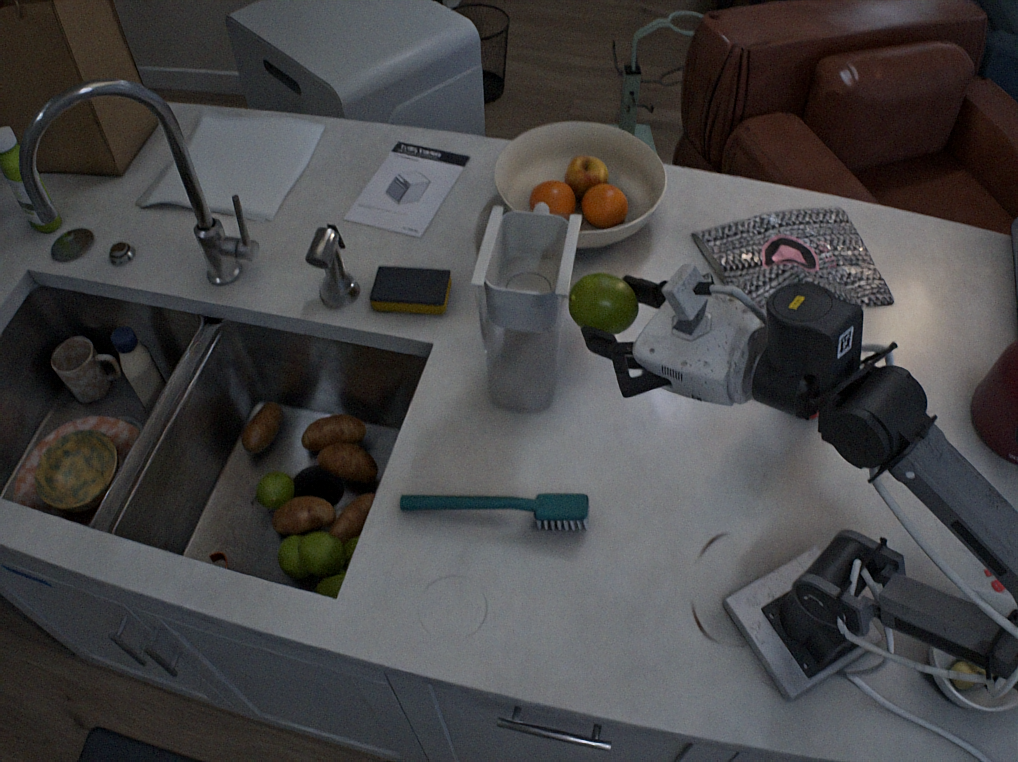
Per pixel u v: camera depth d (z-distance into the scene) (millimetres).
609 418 1124
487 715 1132
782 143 1931
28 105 1335
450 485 1067
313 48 1751
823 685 901
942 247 1318
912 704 880
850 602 771
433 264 1298
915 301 1245
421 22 1804
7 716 1733
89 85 951
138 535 1146
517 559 1006
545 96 3082
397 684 1082
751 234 1313
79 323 1411
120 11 2931
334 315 1239
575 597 976
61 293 1354
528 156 1377
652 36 3346
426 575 995
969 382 1151
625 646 938
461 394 1151
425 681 941
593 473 1075
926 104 1951
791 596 893
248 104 2098
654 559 1002
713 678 913
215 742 1723
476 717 1158
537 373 1170
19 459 1370
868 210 1369
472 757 1414
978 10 2071
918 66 1904
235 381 1361
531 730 944
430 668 927
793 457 1083
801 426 1112
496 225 1025
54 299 1373
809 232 1322
